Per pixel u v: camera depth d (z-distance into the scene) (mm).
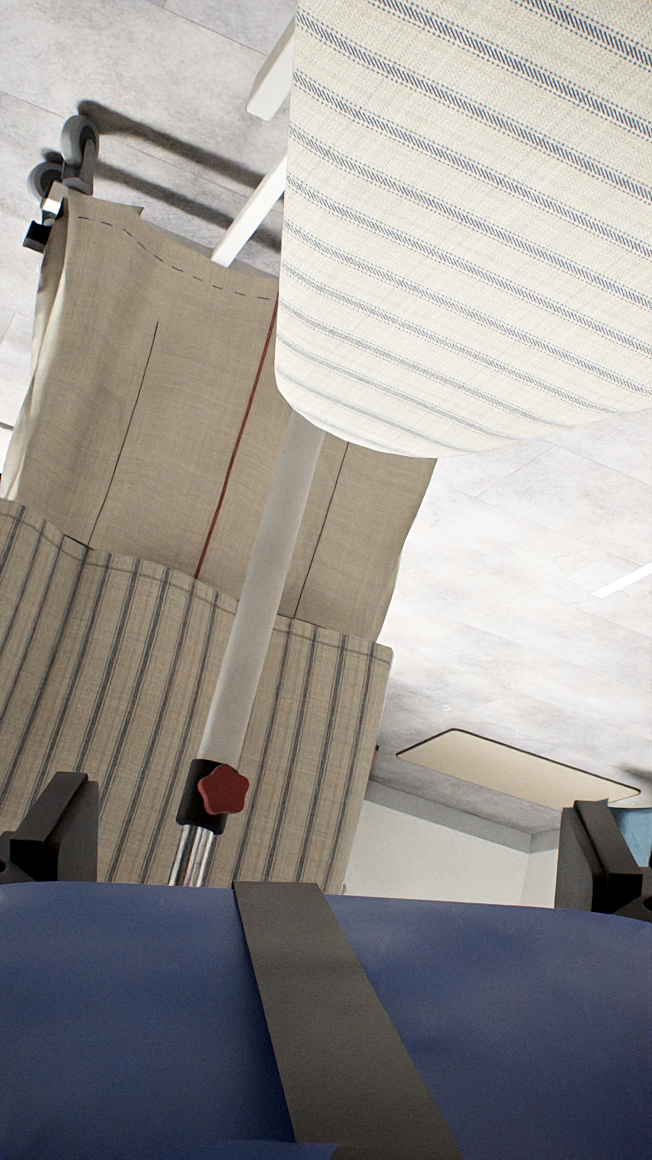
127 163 2166
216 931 178
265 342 1722
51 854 230
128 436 1645
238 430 1684
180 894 196
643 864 4048
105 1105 134
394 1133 107
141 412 1660
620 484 2720
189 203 2224
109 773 1426
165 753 1454
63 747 1422
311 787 1506
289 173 603
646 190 554
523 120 535
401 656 3862
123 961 168
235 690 1218
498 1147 130
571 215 579
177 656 1484
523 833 5257
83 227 1668
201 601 1516
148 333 1698
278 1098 136
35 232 2160
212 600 1525
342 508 1706
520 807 4966
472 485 2866
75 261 1653
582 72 505
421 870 5085
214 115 2018
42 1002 157
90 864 261
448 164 568
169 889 199
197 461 1659
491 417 741
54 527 1480
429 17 498
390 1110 112
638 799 4557
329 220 620
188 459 1654
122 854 1413
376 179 587
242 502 1669
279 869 1471
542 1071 146
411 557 3255
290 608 1664
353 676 1552
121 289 1668
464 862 5152
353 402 760
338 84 541
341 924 184
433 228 608
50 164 2191
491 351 684
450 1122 134
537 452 2684
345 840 1506
